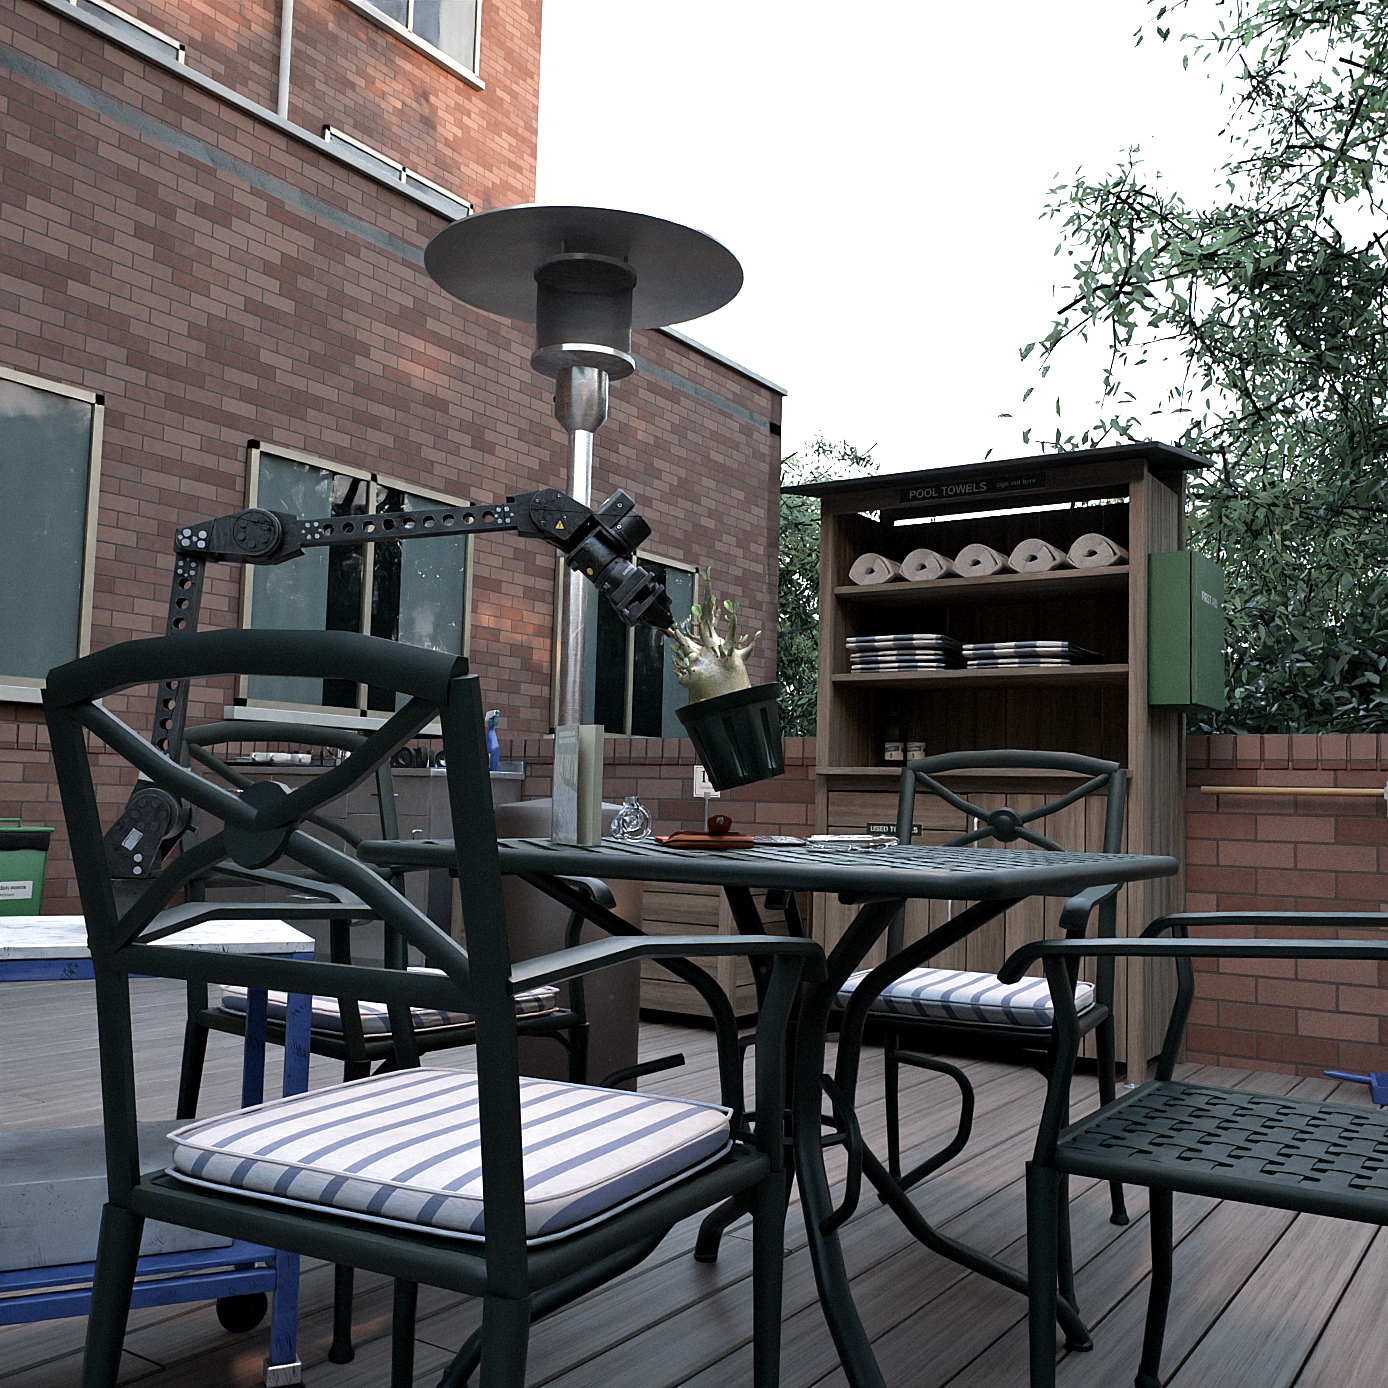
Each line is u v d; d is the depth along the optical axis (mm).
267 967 1127
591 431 3356
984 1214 2645
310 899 5850
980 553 4377
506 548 9355
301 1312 2052
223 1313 1958
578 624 3307
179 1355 1884
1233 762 4333
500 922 1010
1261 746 4289
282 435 7772
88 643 6694
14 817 5853
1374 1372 1936
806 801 5186
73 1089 3526
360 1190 1143
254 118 7651
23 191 6511
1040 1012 2238
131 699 6940
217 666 1080
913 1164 3002
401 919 1048
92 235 6808
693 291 3539
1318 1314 2159
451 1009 1039
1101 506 4603
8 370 6381
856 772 4442
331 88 12183
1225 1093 1801
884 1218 2601
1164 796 4232
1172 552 4057
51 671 1186
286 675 1049
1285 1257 2435
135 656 1124
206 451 7344
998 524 4804
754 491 12138
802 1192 1786
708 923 4655
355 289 8254
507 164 14153
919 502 4456
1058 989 1441
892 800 4433
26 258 6517
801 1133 1824
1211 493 8889
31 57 6558
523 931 3106
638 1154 1242
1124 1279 2294
